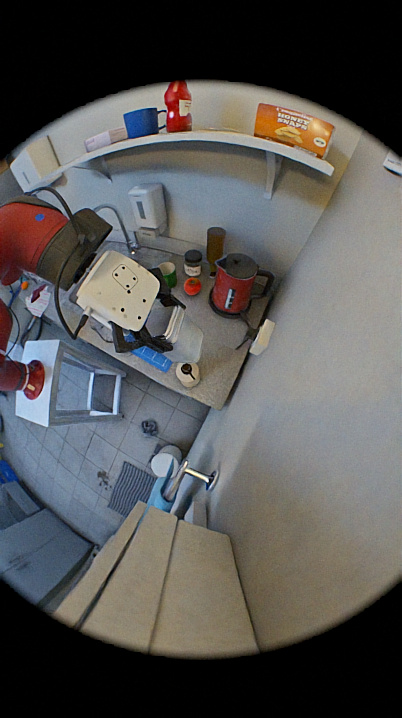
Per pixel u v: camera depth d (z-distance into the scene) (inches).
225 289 21.54
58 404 57.56
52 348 25.59
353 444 2.88
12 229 2.40
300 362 8.11
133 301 8.40
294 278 16.75
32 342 25.87
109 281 7.21
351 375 3.98
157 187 15.00
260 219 16.83
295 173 8.45
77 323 26.62
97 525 46.86
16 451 51.10
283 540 2.88
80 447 54.41
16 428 53.81
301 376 7.39
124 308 8.04
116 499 50.40
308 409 5.65
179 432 56.83
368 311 3.79
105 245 30.95
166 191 16.64
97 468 53.01
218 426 24.32
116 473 53.00
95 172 12.46
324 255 9.00
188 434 56.73
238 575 2.77
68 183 13.70
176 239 26.19
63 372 60.37
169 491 11.59
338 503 2.28
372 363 3.21
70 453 53.60
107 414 48.64
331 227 8.32
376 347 3.18
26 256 3.89
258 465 7.17
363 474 2.14
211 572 2.77
